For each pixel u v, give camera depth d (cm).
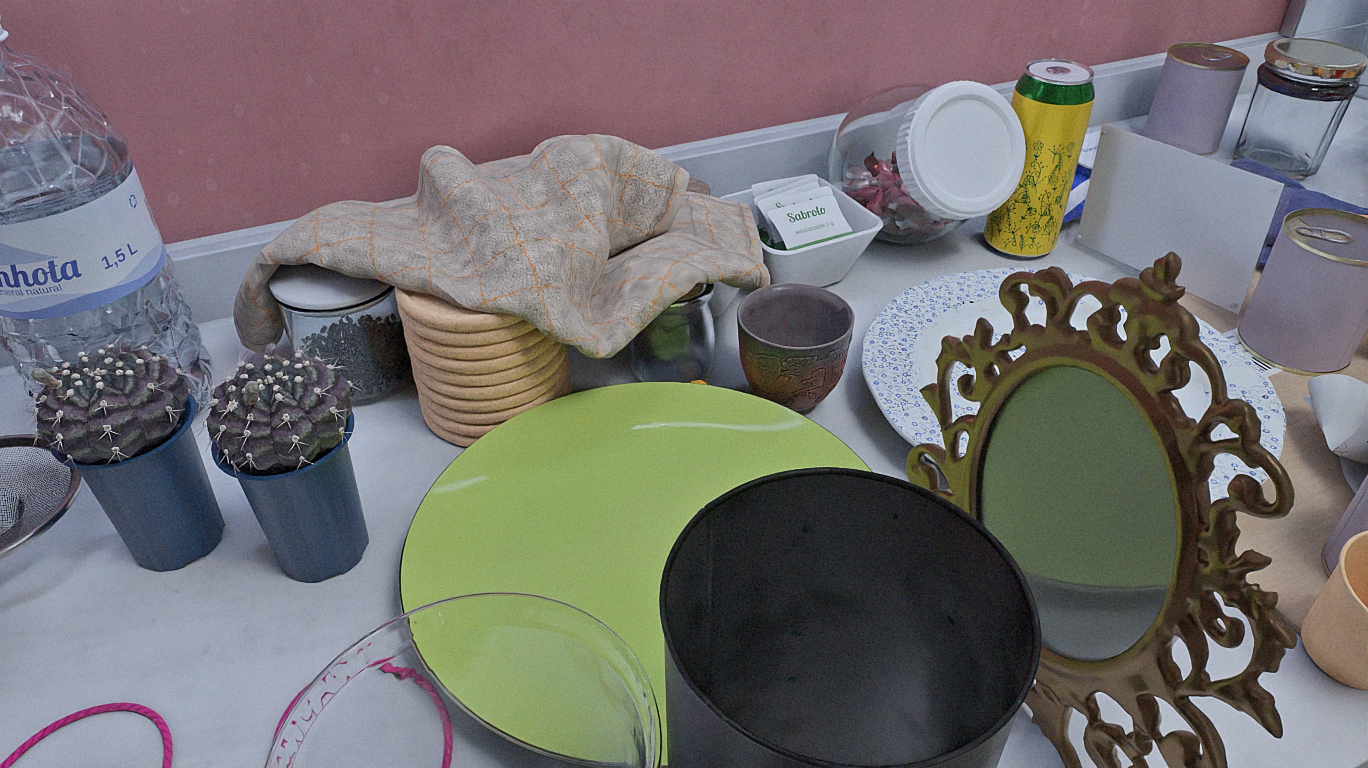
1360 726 44.1
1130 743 38.0
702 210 69.7
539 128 75.5
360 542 52.1
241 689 46.0
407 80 69.0
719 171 82.9
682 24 75.6
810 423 58.0
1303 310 62.8
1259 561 31.0
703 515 27.9
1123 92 98.7
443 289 54.3
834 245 70.2
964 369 64.4
